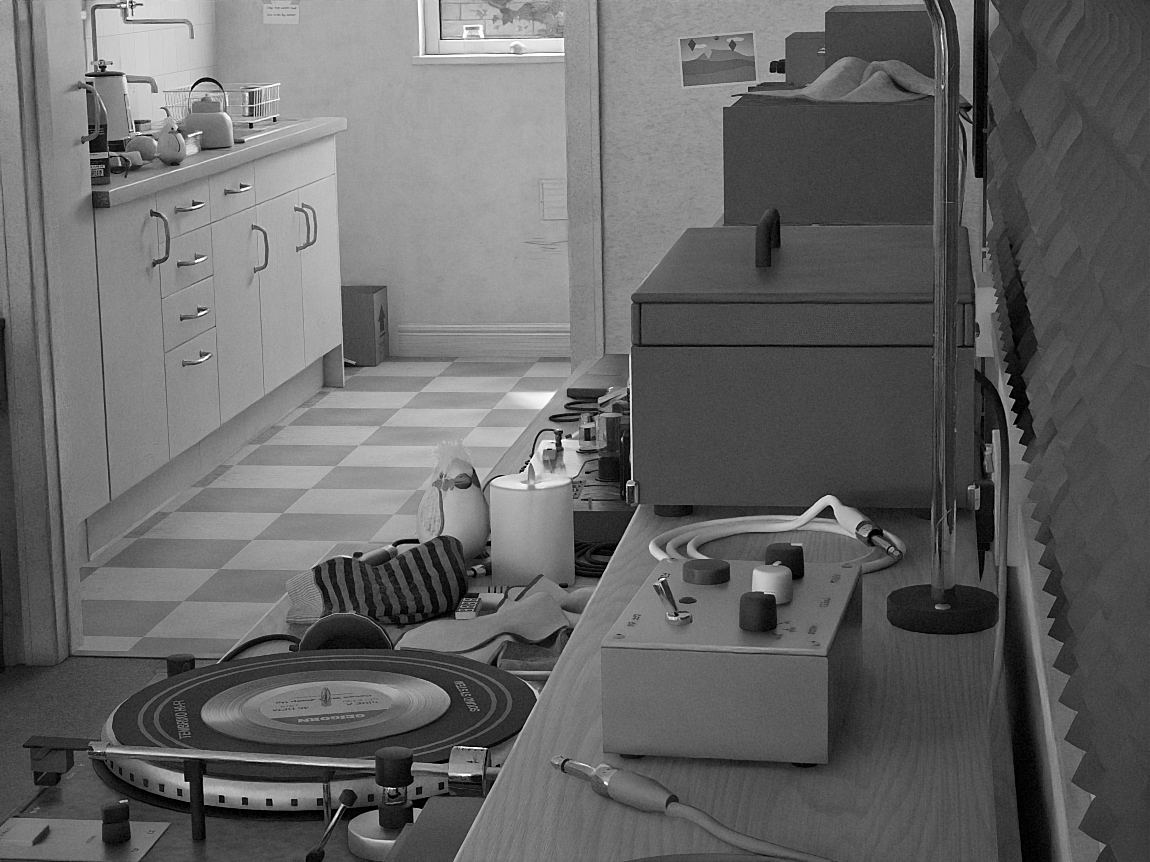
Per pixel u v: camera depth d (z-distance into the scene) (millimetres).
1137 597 752
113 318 6099
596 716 1116
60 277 5242
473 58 8836
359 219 9028
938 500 1244
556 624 2243
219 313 7004
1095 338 936
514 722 1708
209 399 6914
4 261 5076
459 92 8886
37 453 5153
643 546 1427
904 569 1363
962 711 1112
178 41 8527
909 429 1457
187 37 8629
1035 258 1493
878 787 1016
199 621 5564
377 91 8928
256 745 1670
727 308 1458
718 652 1034
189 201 6715
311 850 1514
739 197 2660
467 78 8873
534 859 944
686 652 1037
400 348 9083
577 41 4831
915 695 1137
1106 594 803
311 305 8040
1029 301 1401
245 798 1604
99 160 6090
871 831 966
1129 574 796
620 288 4928
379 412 8008
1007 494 1771
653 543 1410
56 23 5689
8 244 5074
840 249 1648
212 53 8929
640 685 1044
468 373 8700
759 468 1474
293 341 7817
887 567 1368
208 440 7133
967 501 1457
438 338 9056
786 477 1473
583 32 4826
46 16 5625
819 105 2640
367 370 8805
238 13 8945
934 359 1234
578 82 4846
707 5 4798
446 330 9047
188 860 1531
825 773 1034
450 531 2547
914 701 1128
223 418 7051
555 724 1106
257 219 7391
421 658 1866
